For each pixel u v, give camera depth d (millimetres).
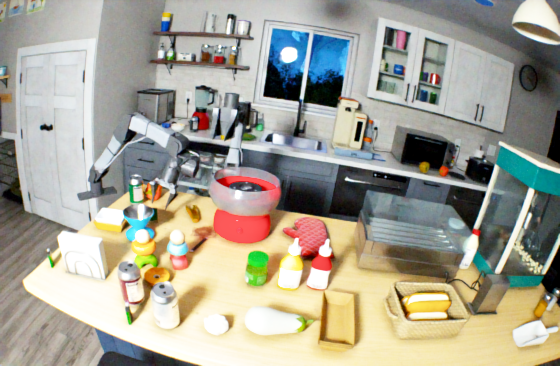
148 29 2500
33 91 1992
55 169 2202
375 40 2324
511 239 879
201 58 2675
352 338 687
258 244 1130
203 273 923
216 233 1157
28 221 2288
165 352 634
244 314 786
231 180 1251
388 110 2796
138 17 2264
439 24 2447
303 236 1174
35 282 671
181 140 1096
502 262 905
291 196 2534
